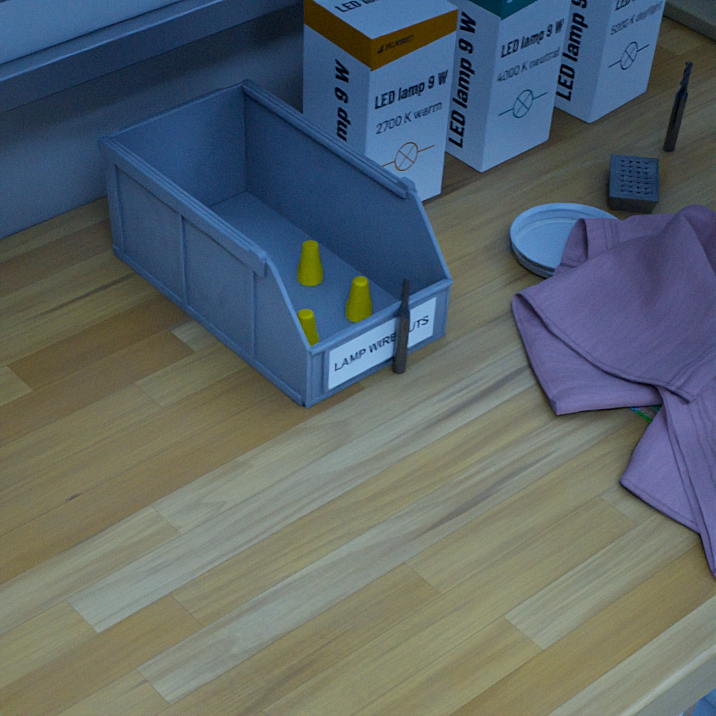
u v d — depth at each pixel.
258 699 0.627
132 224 0.801
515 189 0.890
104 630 0.651
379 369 0.773
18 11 0.725
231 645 0.647
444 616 0.661
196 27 0.792
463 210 0.874
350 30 0.777
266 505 0.705
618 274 0.798
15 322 0.793
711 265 0.775
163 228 0.775
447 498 0.711
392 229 0.779
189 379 0.766
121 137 0.784
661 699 0.643
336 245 0.829
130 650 0.644
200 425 0.742
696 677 0.658
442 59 0.809
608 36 0.895
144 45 0.776
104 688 0.629
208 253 0.750
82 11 0.750
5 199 0.831
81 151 0.845
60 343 0.782
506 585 0.675
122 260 0.831
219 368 0.772
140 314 0.801
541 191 0.889
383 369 0.775
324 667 0.640
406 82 0.803
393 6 0.789
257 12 0.814
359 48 0.778
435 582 0.675
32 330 0.789
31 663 0.637
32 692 0.627
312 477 0.719
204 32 0.798
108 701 0.625
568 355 0.775
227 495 0.709
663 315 0.771
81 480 0.714
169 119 0.799
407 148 0.839
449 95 0.832
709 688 0.684
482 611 0.664
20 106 0.749
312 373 0.735
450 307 0.811
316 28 0.802
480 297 0.818
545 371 0.766
